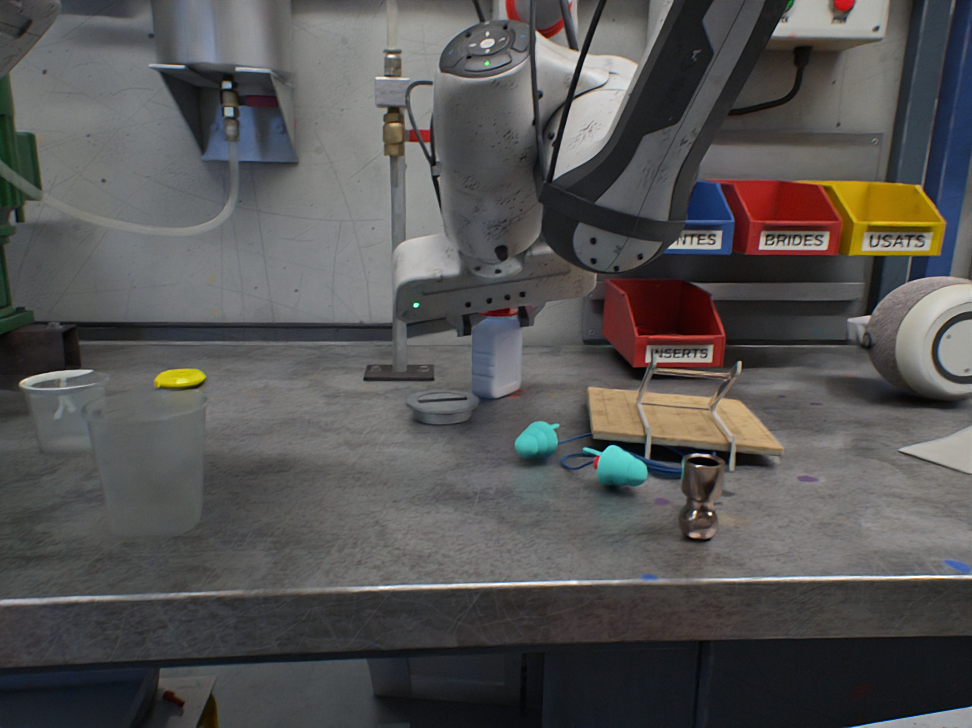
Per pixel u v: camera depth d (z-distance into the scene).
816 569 0.458
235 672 1.776
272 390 0.814
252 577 0.435
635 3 0.962
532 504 0.539
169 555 0.459
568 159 0.530
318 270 1.006
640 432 0.627
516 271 0.700
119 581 0.429
